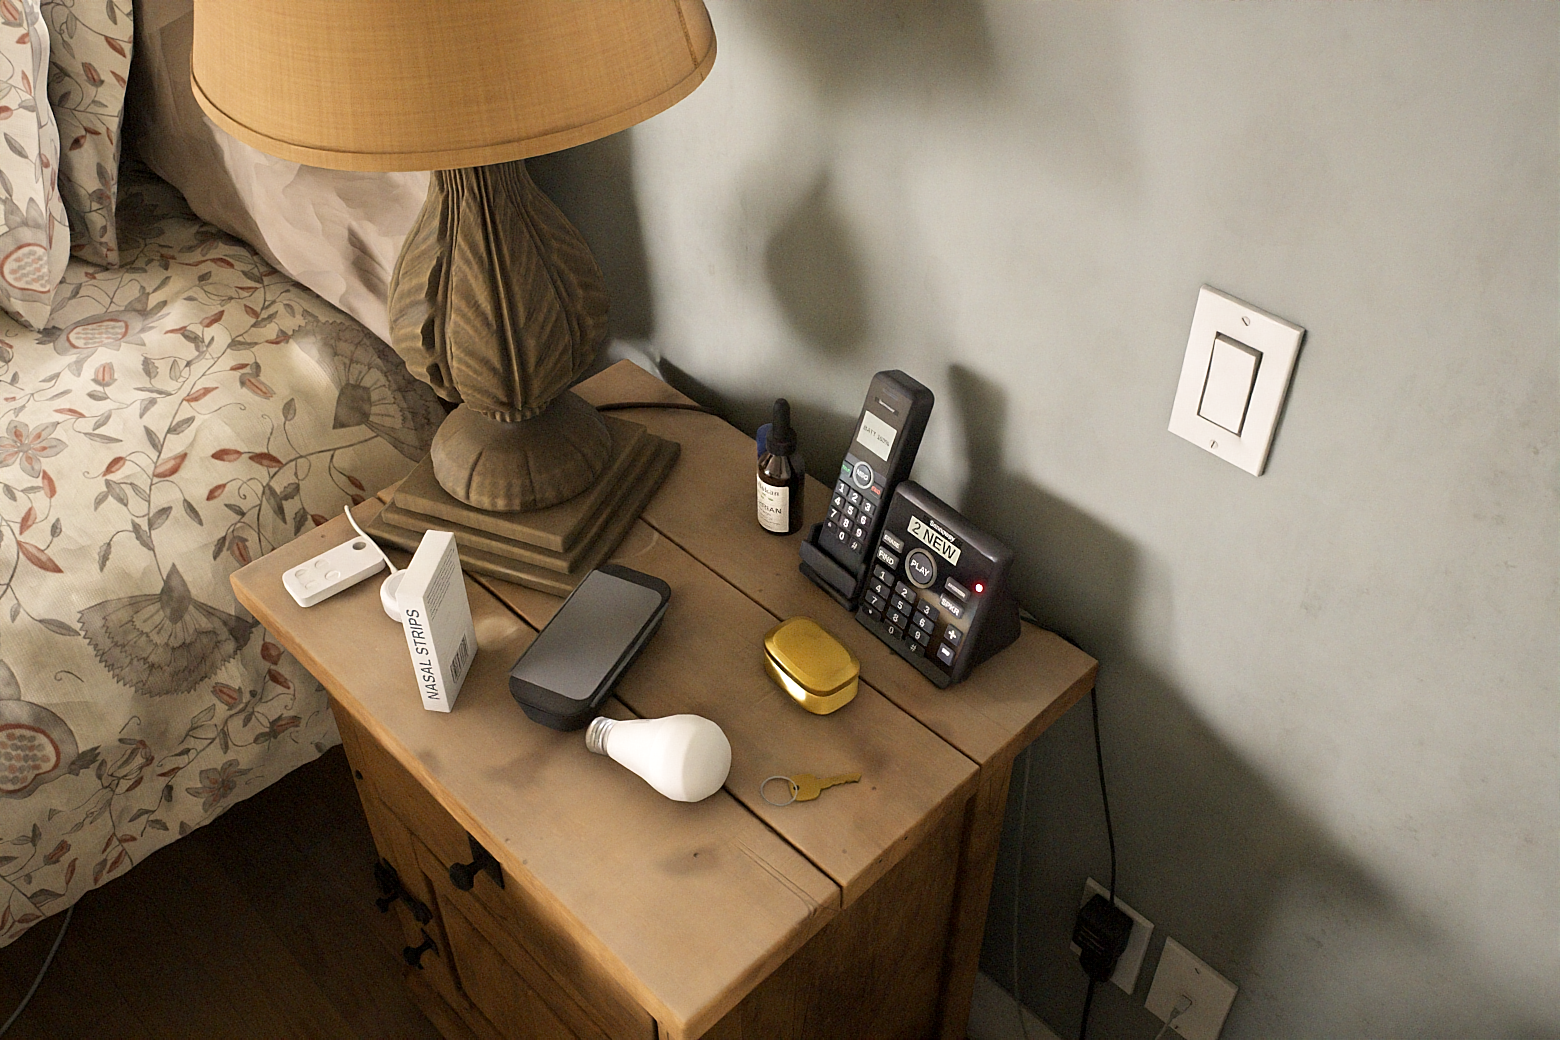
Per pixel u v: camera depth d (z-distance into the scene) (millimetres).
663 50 880
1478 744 909
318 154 833
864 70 1015
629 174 1290
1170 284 911
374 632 1118
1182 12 813
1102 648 1131
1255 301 871
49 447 1271
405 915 1475
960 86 958
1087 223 936
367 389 1375
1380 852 1018
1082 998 1408
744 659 1095
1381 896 1038
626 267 1368
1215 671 1051
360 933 1695
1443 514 847
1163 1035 1335
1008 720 1049
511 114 832
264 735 1389
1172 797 1157
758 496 1184
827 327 1188
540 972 1189
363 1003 1628
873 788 1004
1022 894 1395
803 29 1040
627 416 1320
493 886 1160
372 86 812
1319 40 762
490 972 1322
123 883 1748
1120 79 864
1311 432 887
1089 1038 1435
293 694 1392
